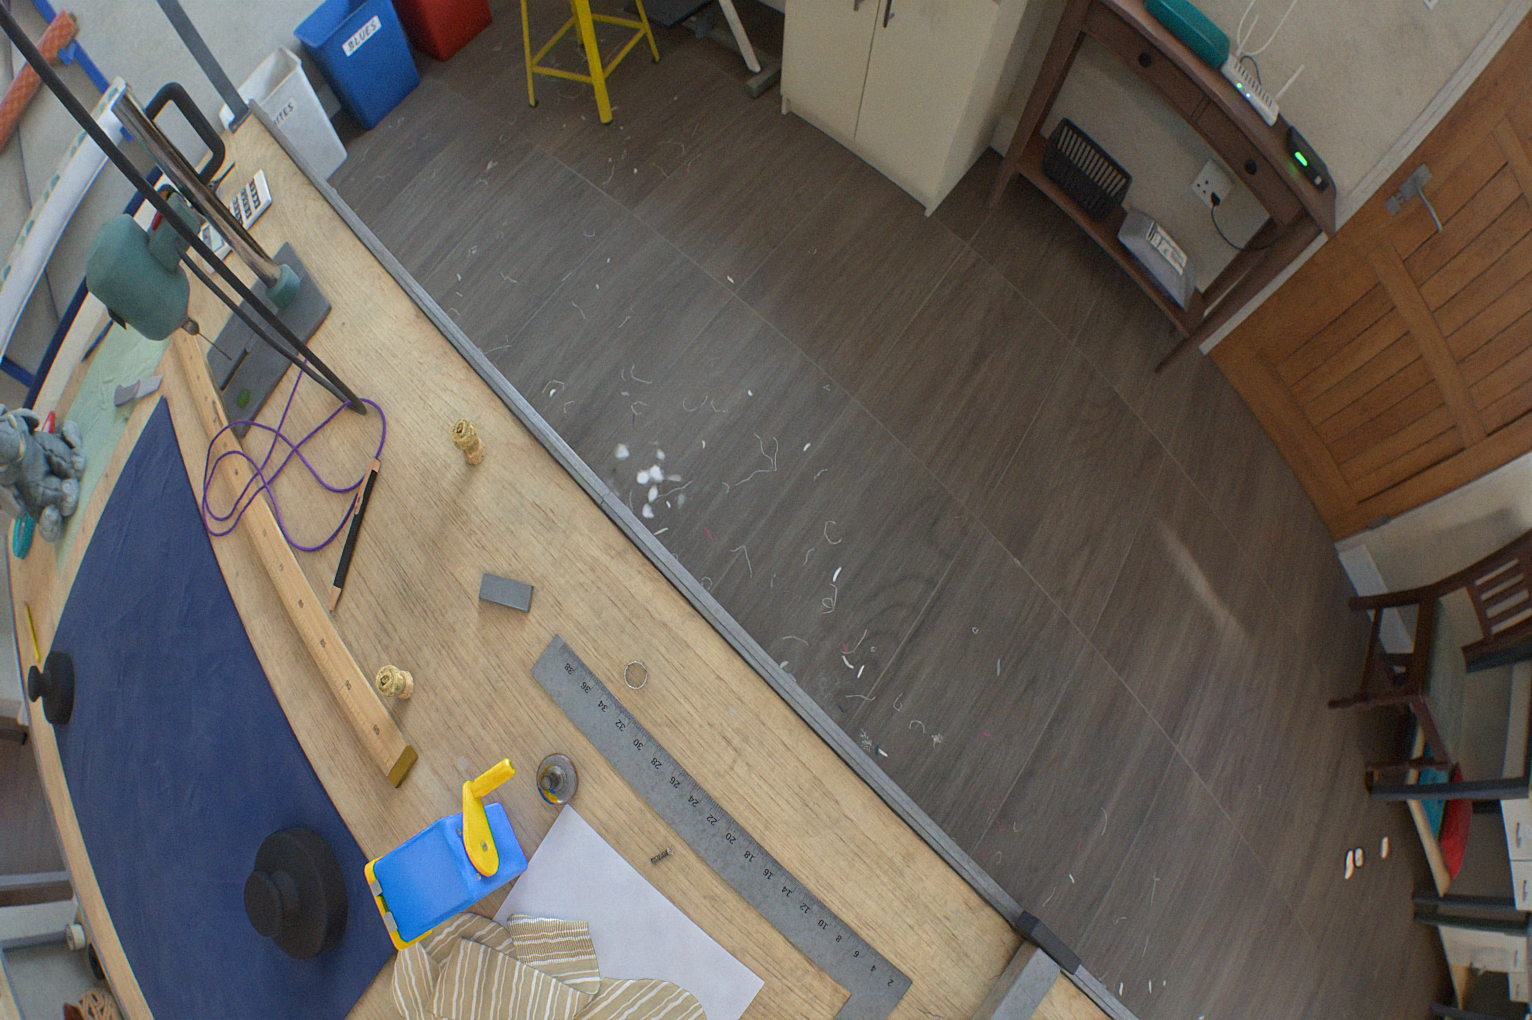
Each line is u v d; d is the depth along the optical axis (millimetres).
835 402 1459
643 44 1771
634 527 473
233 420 497
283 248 546
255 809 417
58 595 464
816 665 1329
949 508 1404
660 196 1600
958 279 1544
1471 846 852
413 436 498
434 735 444
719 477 1418
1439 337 656
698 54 1752
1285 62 688
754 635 1343
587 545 476
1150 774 1261
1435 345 680
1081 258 1579
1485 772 848
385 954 396
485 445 495
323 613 457
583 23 1351
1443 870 904
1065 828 1242
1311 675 1297
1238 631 1333
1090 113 1299
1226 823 1220
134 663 441
